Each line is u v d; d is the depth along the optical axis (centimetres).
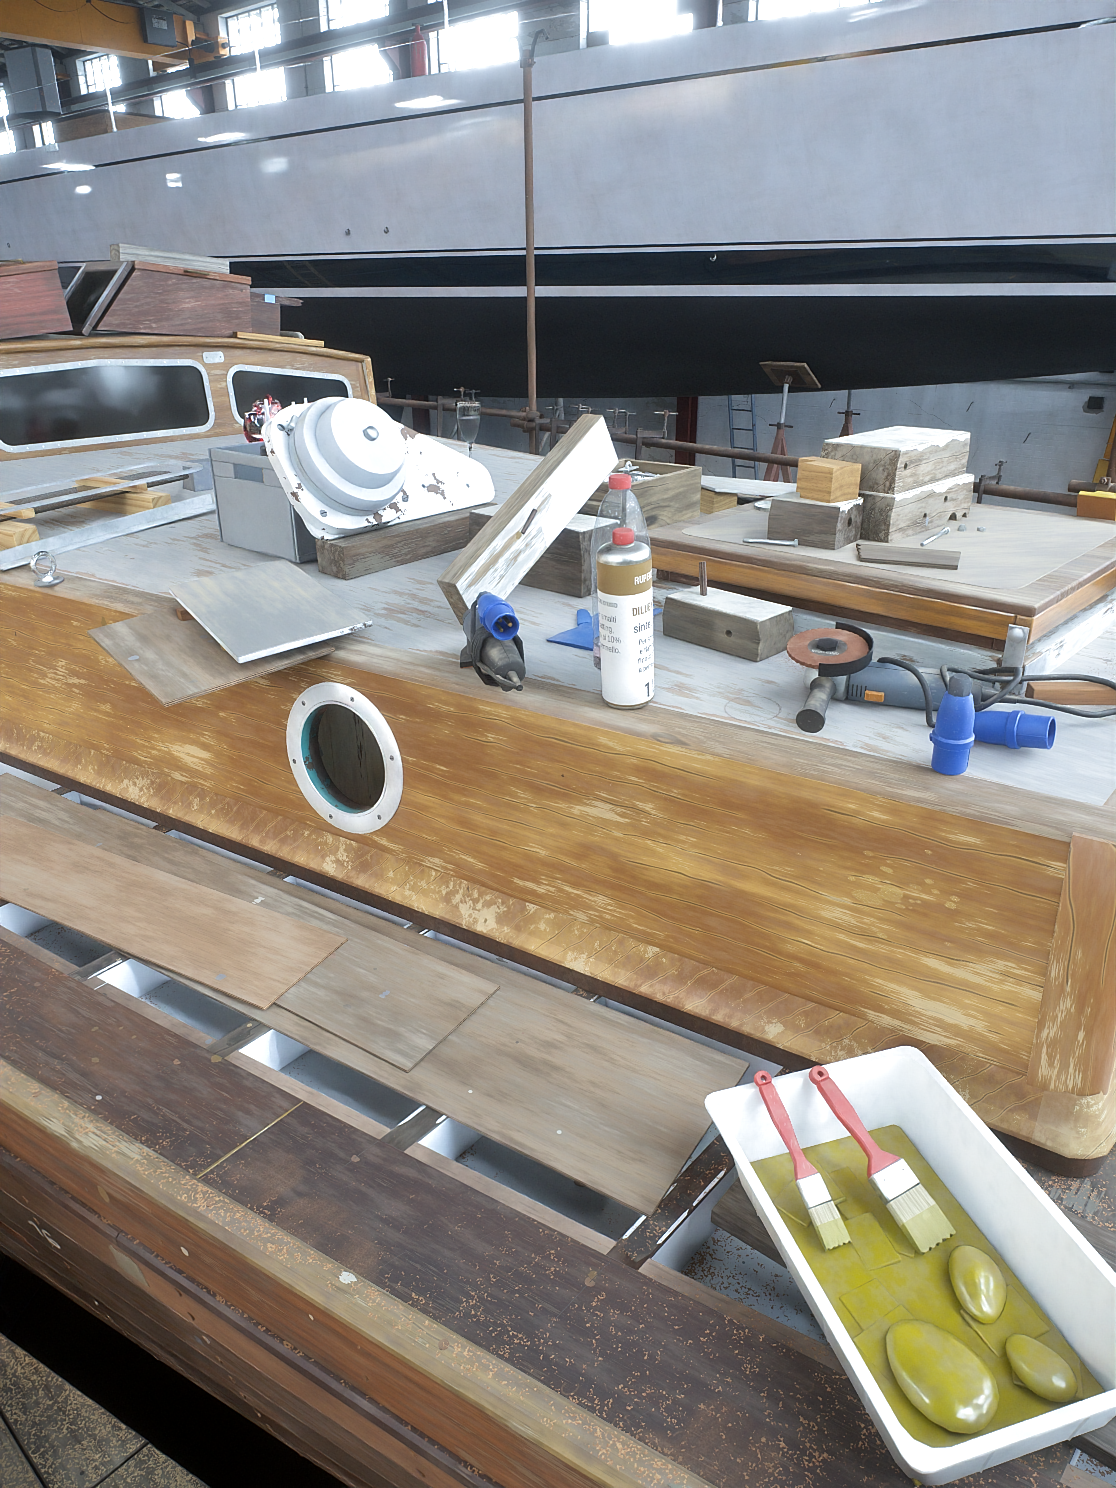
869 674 146.5
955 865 127.3
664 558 186.4
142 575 221.2
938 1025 134.4
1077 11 704.8
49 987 167.2
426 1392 97.3
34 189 1321.1
